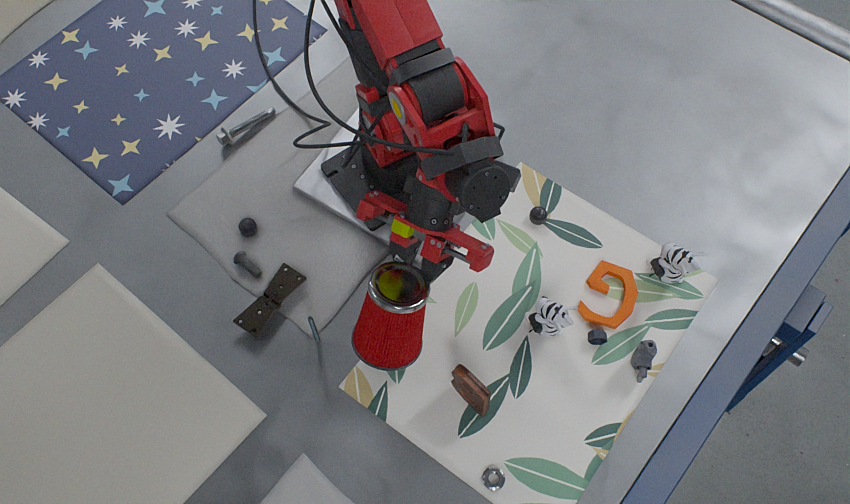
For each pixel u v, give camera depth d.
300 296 1.073
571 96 1.214
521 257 1.096
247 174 1.157
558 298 1.069
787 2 1.288
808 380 2.003
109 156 1.172
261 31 1.273
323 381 1.022
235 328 1.055
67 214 1.131
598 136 1.182
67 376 1.027
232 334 1.051
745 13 1.280
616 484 0.964
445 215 0.911
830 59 1.239
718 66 1.236
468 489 0.962
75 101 1.215
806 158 1.162
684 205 1.130
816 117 1.193
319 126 1.146
